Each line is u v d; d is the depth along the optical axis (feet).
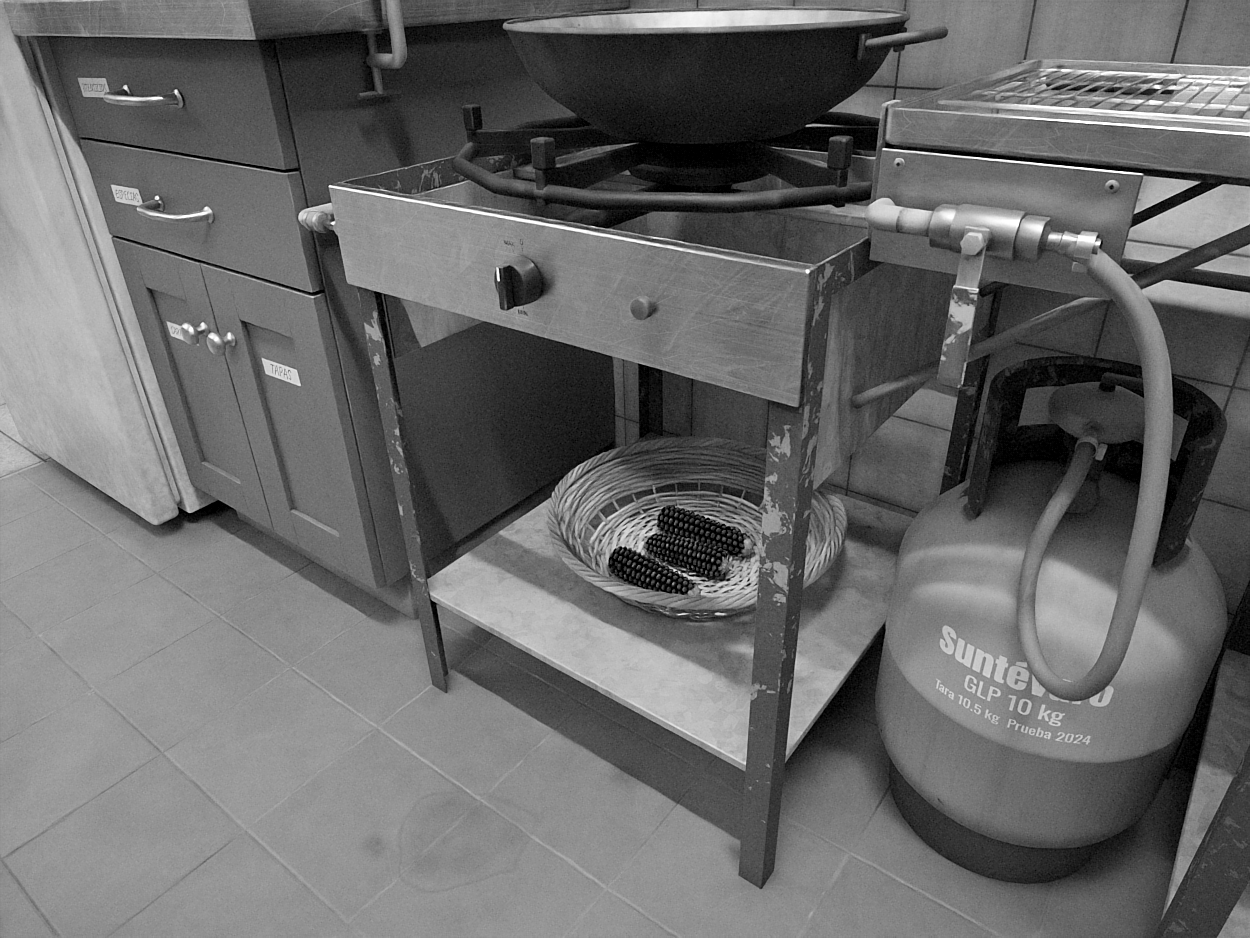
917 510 4.311
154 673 4.155
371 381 3.732
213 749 3.732
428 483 4.193
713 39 2.238
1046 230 1.703
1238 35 2.800
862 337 2.330
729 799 3.441
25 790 3.560
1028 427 2.943
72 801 3.507
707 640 3.395
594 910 3.047
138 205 3.971
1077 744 2.578
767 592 2.454
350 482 3.834
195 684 4.083
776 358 2.056
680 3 3.948
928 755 2.923
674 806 3.420
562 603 3.617
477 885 3.142
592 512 4.014
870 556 3.845
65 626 4.477
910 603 2.844
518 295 2.416
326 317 3.463
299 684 4.067
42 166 4.040
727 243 4.077
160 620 4.501
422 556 3.595
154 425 4.883
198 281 3.922
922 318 2.712
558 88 2.586
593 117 2.672
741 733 2.977
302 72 3.075
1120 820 2.789
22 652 4.308
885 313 2.422
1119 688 2.455
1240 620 3.109
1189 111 2.217
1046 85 2.640
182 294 4.079
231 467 4.643
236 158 3.307
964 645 2.635
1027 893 3.053
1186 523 2.457
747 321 2.063
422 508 4.209
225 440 4.542
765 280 1.985
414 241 2.697
